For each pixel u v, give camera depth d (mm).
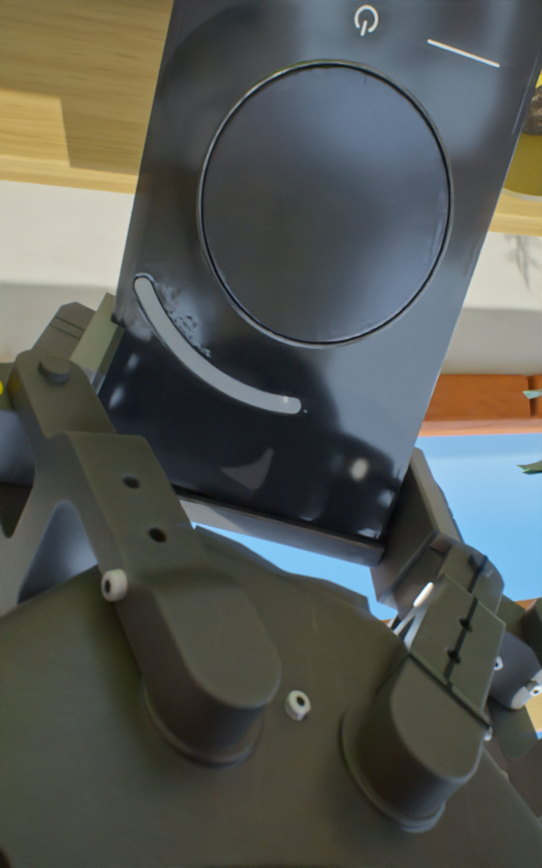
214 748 66
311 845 65
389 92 103
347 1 117
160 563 76
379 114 104
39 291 347
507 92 122
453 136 124
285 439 139
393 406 138
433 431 528
